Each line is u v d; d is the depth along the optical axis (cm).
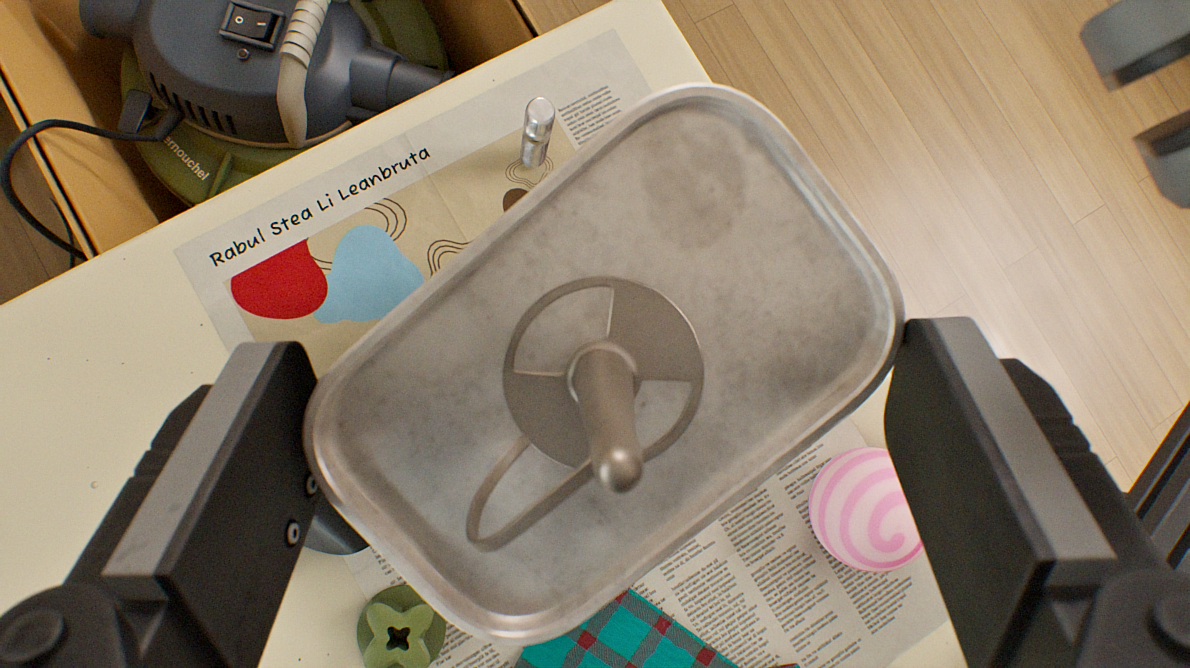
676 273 9.8
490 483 9.6
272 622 9.0
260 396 8.9
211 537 7.8
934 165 120.0
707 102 9.2
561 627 10.3
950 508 8.4
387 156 46.2
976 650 7.8
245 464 8.5
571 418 10.1
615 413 7.7
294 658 41.6
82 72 85.3
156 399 42.6
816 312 9.9
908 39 122.7
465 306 9.8
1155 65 6.2
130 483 8.5
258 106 73.2
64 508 41.2
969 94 122.7
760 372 10.1
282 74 67.6
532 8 115.3
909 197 118.7
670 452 10.3
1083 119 124.8
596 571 10.6
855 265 9.8
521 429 10.1
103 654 6.3
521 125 47.5
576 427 10.1
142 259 43.6
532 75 48.1
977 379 8.3
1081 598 6.6
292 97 68.8
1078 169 123.3
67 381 42.2
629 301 9.8
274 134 76.0
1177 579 6.2
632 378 9.6
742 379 10.1
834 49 120.7
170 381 42.9
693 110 9.4
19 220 101.7
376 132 46.3
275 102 73.3
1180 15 6.0
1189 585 6.1
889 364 9.7
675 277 9.8
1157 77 127.9
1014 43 125.1
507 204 46.7
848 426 47.4
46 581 40.6
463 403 10.1
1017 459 7.4
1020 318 118.2
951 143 121.0
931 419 8.9
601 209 9.6
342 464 10.2
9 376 41.8
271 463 9.1
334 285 44.7
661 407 10.1
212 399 8.9
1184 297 122.5
